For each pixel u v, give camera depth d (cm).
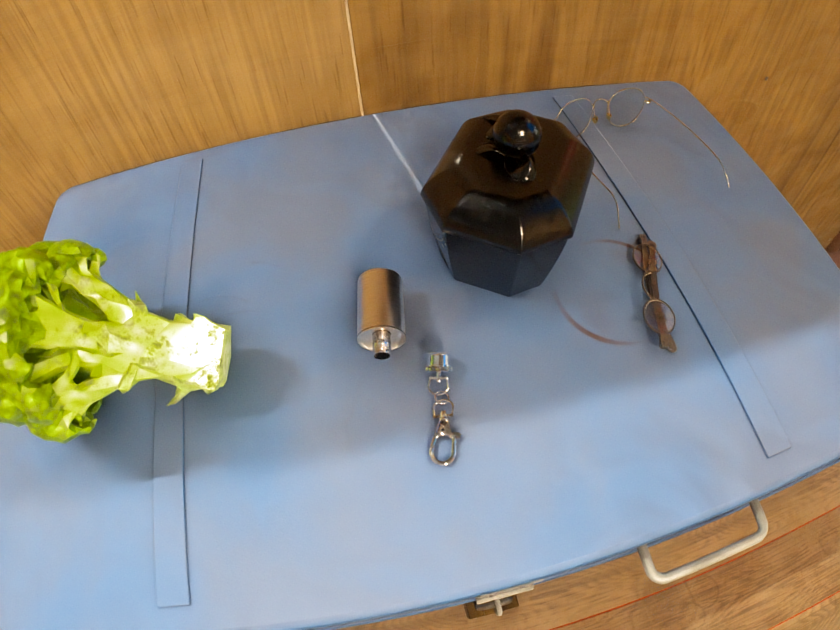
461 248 32.6
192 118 50.2
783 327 33.7
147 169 47.8
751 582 72.8
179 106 48.5
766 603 70.2
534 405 31.6
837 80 62.5
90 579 25.5
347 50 48.2
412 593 25.5
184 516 28.0
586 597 75.2
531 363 33.3
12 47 36.8
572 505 27.8
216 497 28.9
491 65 53.2
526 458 29.7
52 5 35.2
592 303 35.8
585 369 32.9
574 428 30.6
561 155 31.8
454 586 25.6
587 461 29.3
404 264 38.7
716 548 77.4
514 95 51.5
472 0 46.1
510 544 26.8
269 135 49.3
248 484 29.3
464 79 54.2
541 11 48.4
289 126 54.4
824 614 67.3
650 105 50.3
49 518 27.7
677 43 54.1
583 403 31.5
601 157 44.9
